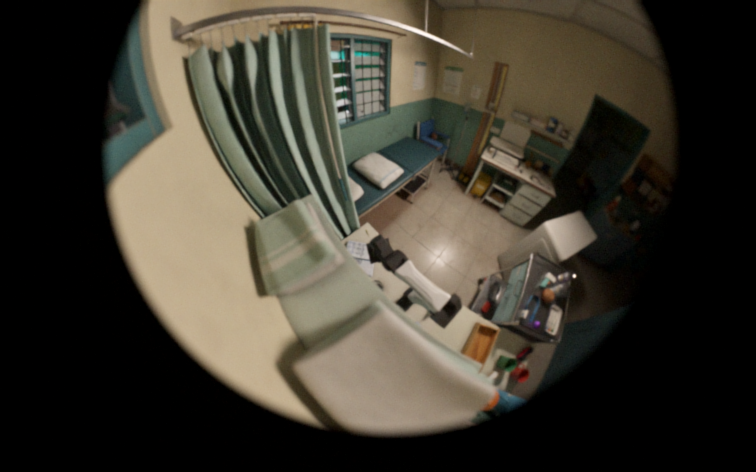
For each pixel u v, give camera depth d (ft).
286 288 0.515
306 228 0.860
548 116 3.861
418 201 6.592
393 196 6.837
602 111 4.140
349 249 2.283
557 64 2.821
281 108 1.070
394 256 1.290
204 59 0.405
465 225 5.343
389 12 3.634
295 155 1.320
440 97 7.688
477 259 3.969
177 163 0.264
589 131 5.974
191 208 0.287
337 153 1.703
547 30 2.505
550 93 3.496
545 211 5.123
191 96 0.438
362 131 5.270
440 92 7.558
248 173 0.982
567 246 1.510
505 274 3.019
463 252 4.311
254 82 0.828
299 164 1.396
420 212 6.056
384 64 4.775
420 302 1.099
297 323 0.429
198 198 0.373
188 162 0.363
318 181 1.955
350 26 3.134
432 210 6.133
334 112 1.414
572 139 3.036
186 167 0.336
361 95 5.035
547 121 3.955
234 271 0.367
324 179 1.775
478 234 4.887
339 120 4.927
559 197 5.680
